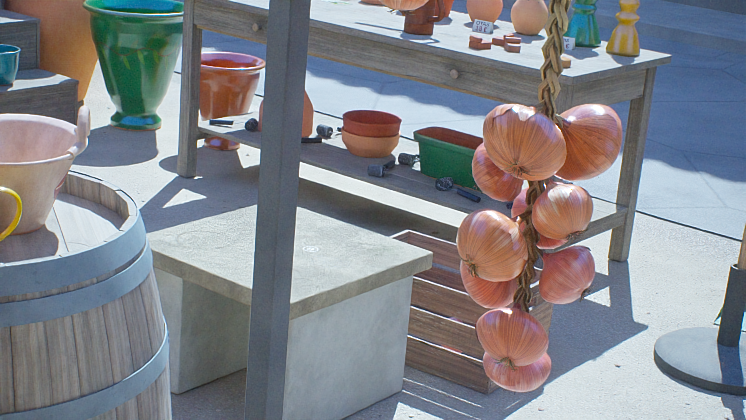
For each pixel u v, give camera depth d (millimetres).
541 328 1493
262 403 1826
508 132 1409
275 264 1762
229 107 5931
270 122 1716
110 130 6212
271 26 1683
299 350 3302
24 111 5889
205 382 3667
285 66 1681
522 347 1484
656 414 3735
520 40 4606
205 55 6096
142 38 6001
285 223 1756
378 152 5253
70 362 2018
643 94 4783
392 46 4728
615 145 1501
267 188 1742
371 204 5430
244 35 5185
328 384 3439
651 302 4599
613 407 3758
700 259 5097
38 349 1982
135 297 2149
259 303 1792
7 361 1957
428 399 3704
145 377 2163
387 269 3476
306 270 3408
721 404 3837
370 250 3600
